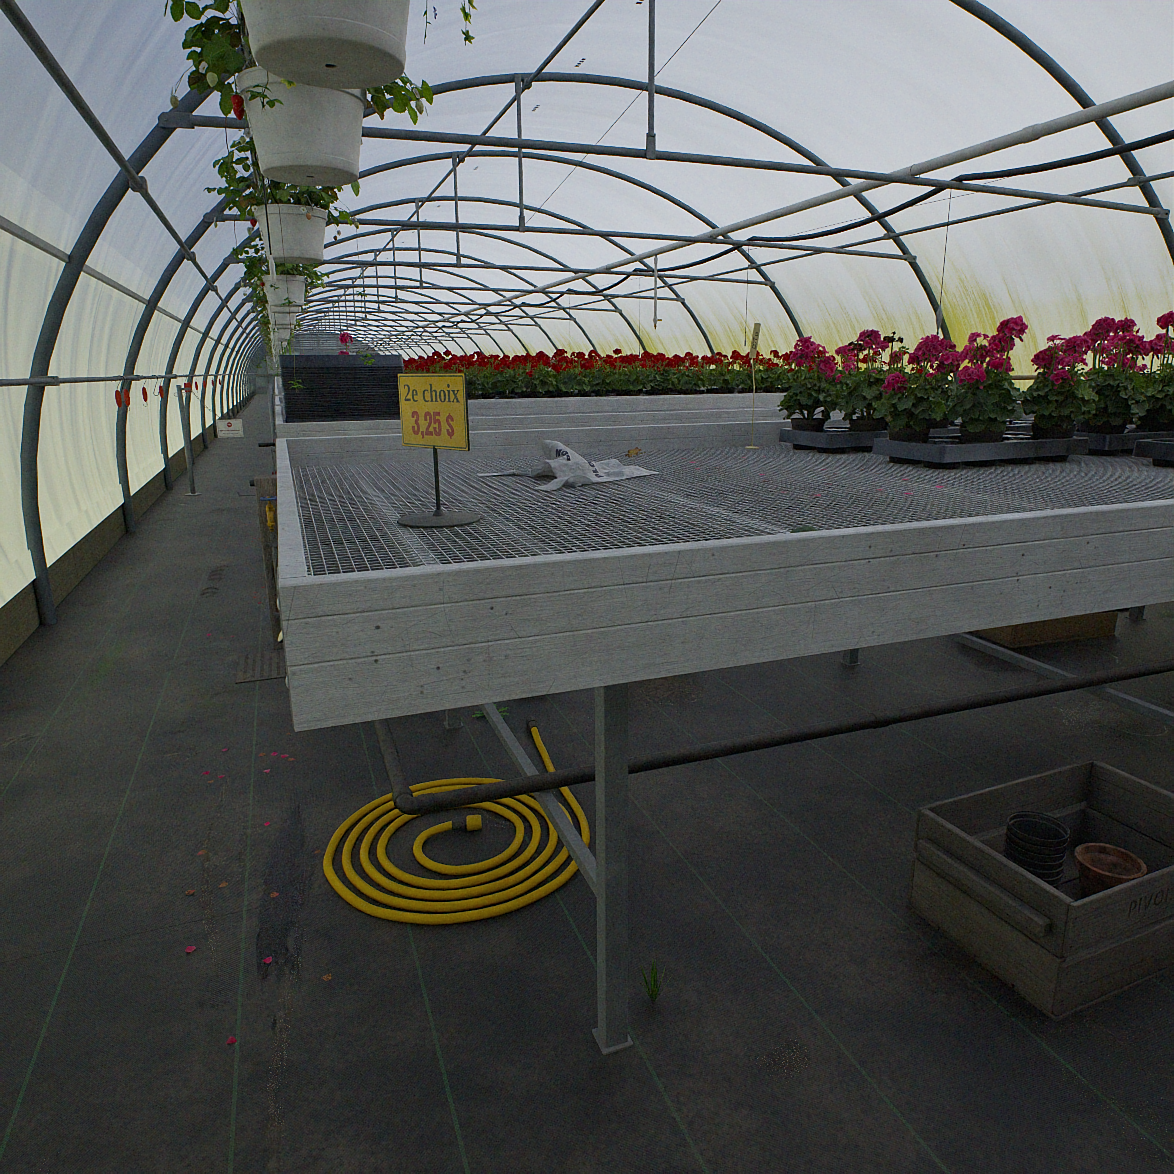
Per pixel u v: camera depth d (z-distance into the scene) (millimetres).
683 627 890
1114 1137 1143
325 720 776
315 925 1598
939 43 4840
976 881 1434
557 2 4592
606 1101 1207
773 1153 1125
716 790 2093
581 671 859
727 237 8944
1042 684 1976
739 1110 1190
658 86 6105
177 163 3930
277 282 5011
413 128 6585
